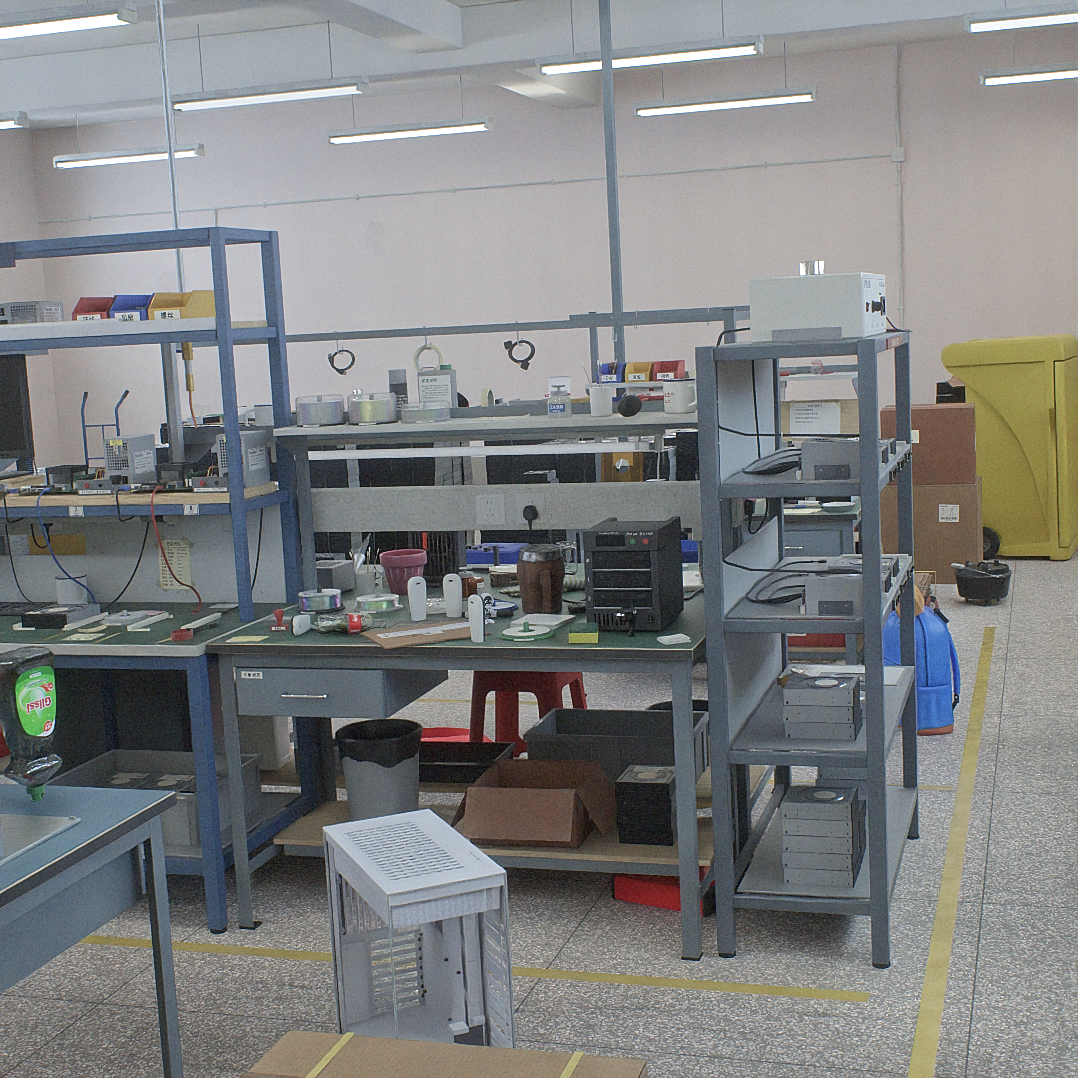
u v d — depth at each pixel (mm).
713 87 12159
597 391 4260
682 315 4750
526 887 4504
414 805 4511
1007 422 9524
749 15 8998
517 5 9374
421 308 13103
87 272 13955
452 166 12850
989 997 3642
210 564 4795
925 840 4722
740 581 4133
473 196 12836
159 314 4413
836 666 4686
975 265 11792
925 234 11864
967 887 4328
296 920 4343
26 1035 3706
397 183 13007
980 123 11639
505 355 12952
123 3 6899
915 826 4727
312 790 4806
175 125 13507
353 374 13364
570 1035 3560
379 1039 2299
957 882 4366
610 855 4185
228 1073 3462
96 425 13863
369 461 10502
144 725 5121
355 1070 2207
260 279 13485
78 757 5212
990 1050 3386
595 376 7048
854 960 3886
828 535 6302
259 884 4642
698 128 12236
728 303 12364
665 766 4379
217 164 13447
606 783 4455
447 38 9267
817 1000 3673
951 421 8827
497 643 3973
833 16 8867
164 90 4815
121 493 4558
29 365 13873
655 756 4688
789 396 12331
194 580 4819
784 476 3870
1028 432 9483
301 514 4683
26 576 4991
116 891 2836
